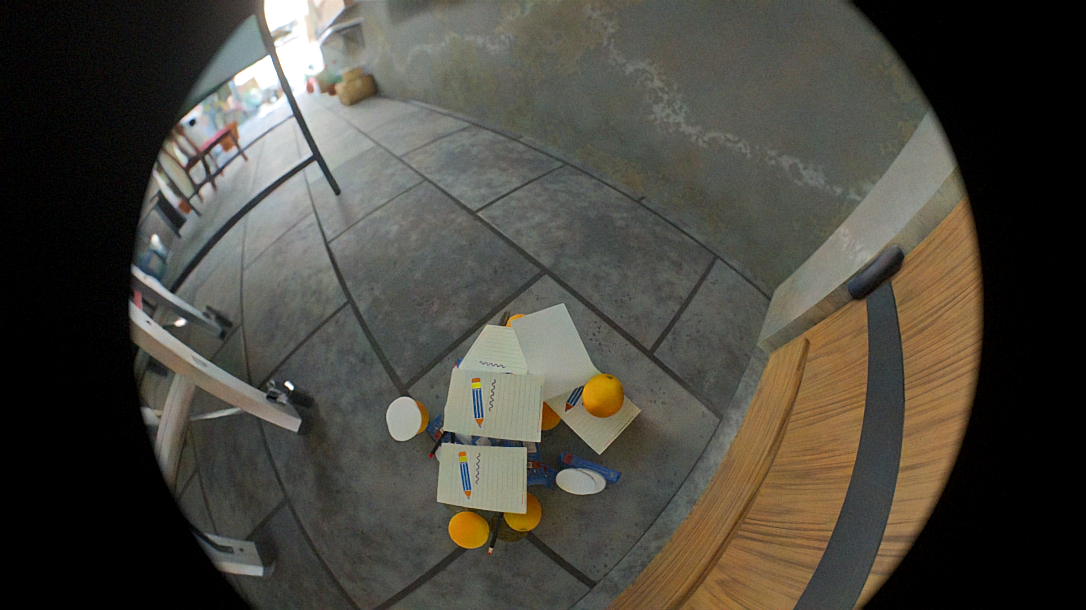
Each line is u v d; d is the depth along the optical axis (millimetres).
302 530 281
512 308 585
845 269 321
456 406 373
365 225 710
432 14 729
